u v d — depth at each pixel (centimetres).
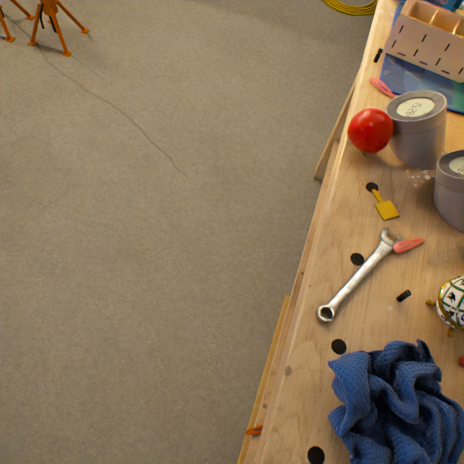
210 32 203.1
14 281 138.9
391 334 50.1
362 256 54.6
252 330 138.3
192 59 193.6
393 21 76.8
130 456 118.8
